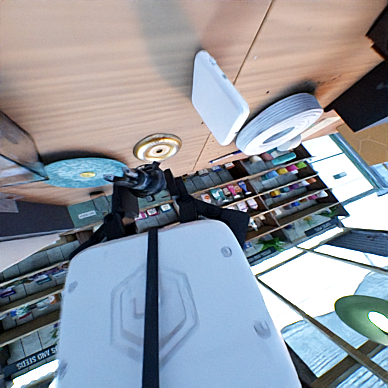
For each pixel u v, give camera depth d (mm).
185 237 71
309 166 2022
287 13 120
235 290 57
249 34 126
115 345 52
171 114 194
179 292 59
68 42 95
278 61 165
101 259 72
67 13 83
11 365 1078
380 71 239
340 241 1882
